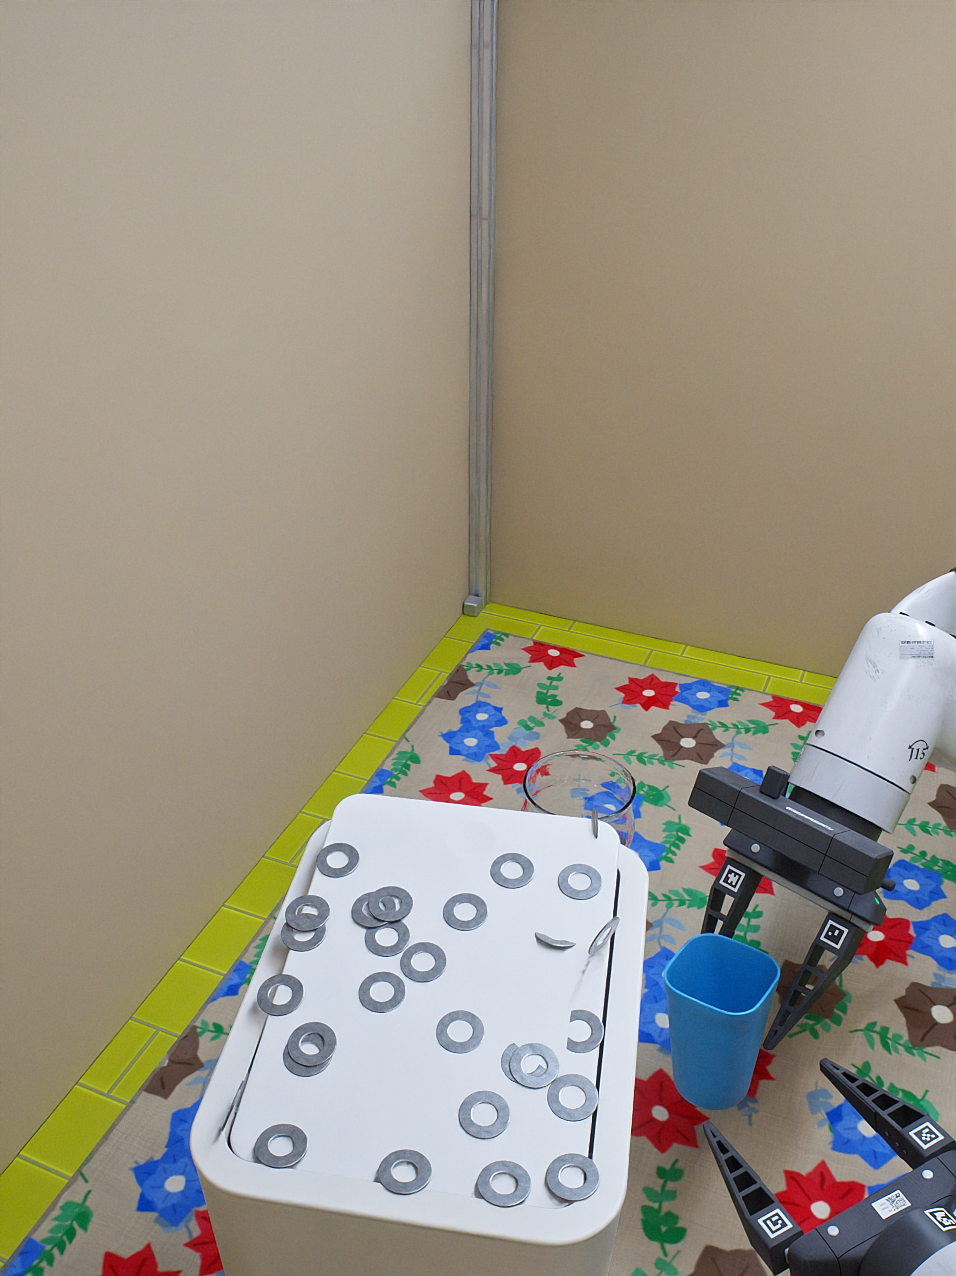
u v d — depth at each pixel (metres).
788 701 1.341
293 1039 0.513
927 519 1.249
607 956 0.543
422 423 1.259
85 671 0.822
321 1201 0.457
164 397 0.840
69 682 0.809
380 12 0.997
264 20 0.850
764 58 1.095
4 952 0.803
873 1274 0.609
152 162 0.772
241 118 0.851
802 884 0.788
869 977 1.007
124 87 0.732
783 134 1.121
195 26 0.781
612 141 1.184
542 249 1.267
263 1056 0.509
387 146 1.060
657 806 1.191
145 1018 0.969
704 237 1.196
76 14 0.680
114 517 0.816
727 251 1.194
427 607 1.382
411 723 1.304
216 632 0.970
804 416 1.247
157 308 0.811
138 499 0.837
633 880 0.604
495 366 1.355
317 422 1.051
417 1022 0.520
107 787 0.875
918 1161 0.674
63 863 0.844
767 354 1.230
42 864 0.822
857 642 0.814
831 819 0.779
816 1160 0.862
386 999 0.529
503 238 1.277
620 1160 0.472
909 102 1.066
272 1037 0.516
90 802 0.859
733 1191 0.678
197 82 0.796
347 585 1.175
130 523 0.834
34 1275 0.785
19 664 0.758
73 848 0.851
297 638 1.102
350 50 0.966
